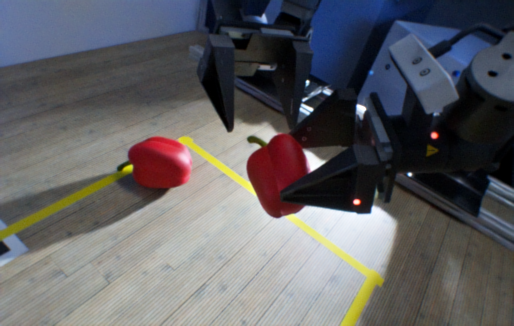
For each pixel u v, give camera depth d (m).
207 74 0.380
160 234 0.425
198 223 0.452
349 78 2.181
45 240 0.384
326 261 0.452
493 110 0.240
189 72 0.770
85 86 0.635
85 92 0.620
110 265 0.379
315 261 0.448
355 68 2.146
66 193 0.440
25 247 0.372
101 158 0.502
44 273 0.356
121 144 0.535
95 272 0.369
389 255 0.486
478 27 0.262
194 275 0.394
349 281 0.436
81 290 0.351
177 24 0.910
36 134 0.509
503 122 0.246
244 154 0.587
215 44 0.340
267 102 0.736
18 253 0.365
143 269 0.385
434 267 0.488
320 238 0.480
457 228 0.566
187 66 0.791
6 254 0.362
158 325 0.343
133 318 0.342
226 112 0.364
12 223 0.390
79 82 0.641
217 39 0.347
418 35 1.518
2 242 0.370
